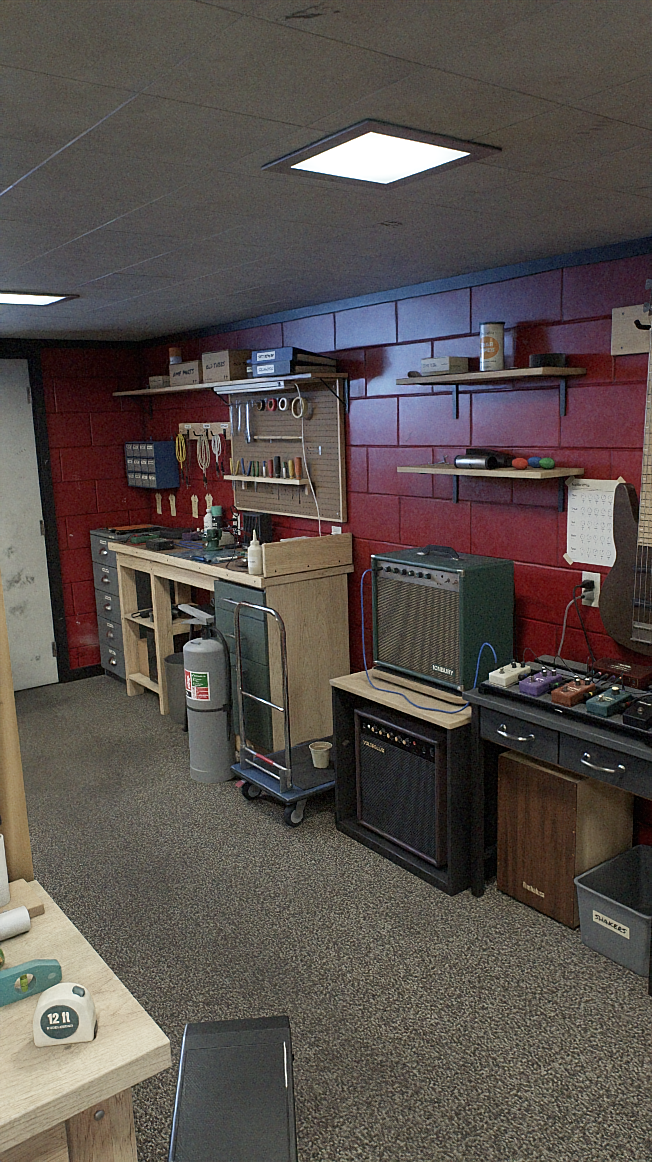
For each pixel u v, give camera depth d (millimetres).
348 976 2451
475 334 3138
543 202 2076
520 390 3011
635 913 2364
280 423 4167
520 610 3156
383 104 1383
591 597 2872
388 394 3560
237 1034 1571
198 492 4979
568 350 2830
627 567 2630
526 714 2496
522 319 2960
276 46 1154
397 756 3022
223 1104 1412
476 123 1489
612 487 2770
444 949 2560
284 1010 2320
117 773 3924
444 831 2904
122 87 1277
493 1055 2133
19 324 4213
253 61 1200
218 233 2306
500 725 2627
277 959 2539
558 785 2584
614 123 1514
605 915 2462
